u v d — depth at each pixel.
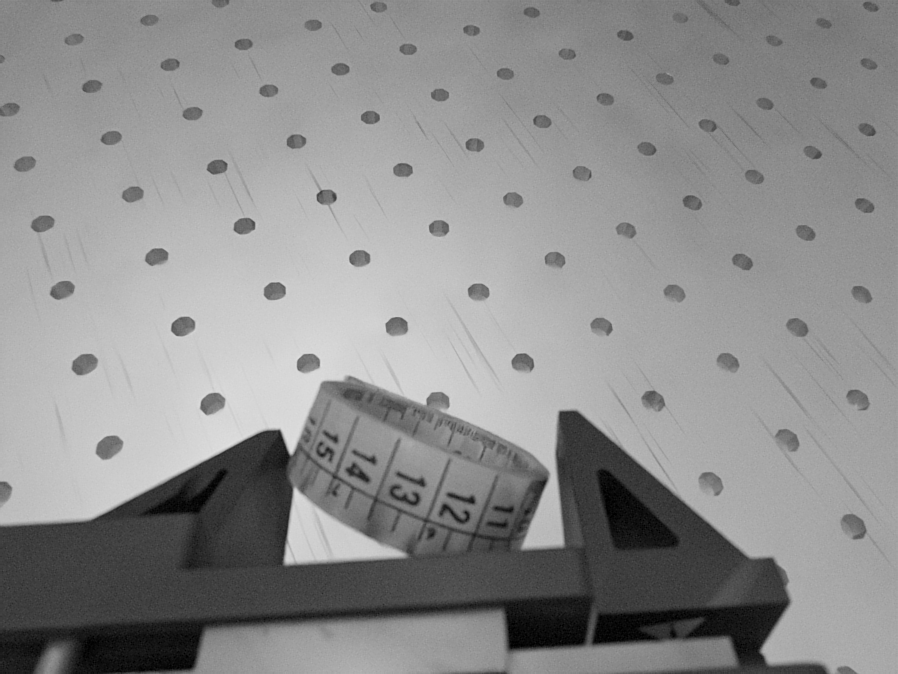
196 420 0.338
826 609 0.314
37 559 0.096
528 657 0.090
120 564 0.095
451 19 0.497
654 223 0.417
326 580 0.091
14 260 0.376
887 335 0.388
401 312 0.375
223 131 0.431
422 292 0.383
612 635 0.117
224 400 0.353
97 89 0.452
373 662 0.086
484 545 0.128
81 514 0.313
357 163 0.425
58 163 0.410
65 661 0.090
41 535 0.098
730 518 0.331
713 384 0.366
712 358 0.374
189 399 0.343
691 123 0.461
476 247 0.400
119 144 0.421
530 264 0.396
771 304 0.394
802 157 0.452
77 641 0.093
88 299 0.367
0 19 0.468
